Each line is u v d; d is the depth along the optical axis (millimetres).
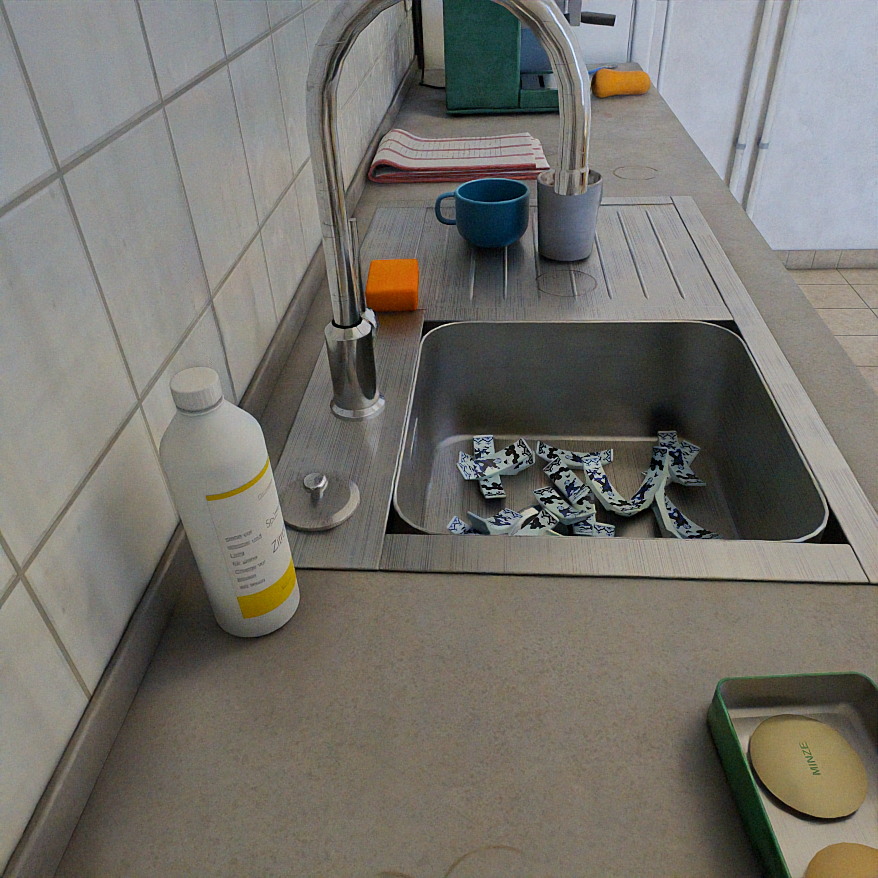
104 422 442
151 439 502
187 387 402
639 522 801
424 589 529
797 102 2609
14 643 362
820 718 432
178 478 418
